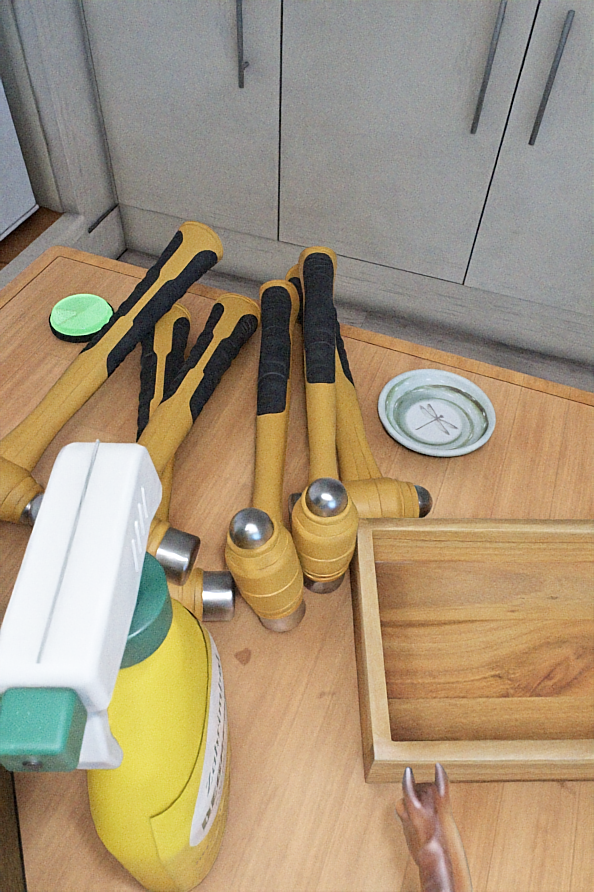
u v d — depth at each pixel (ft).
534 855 1.201
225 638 1.441
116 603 0.539
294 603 1.366
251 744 1.303
